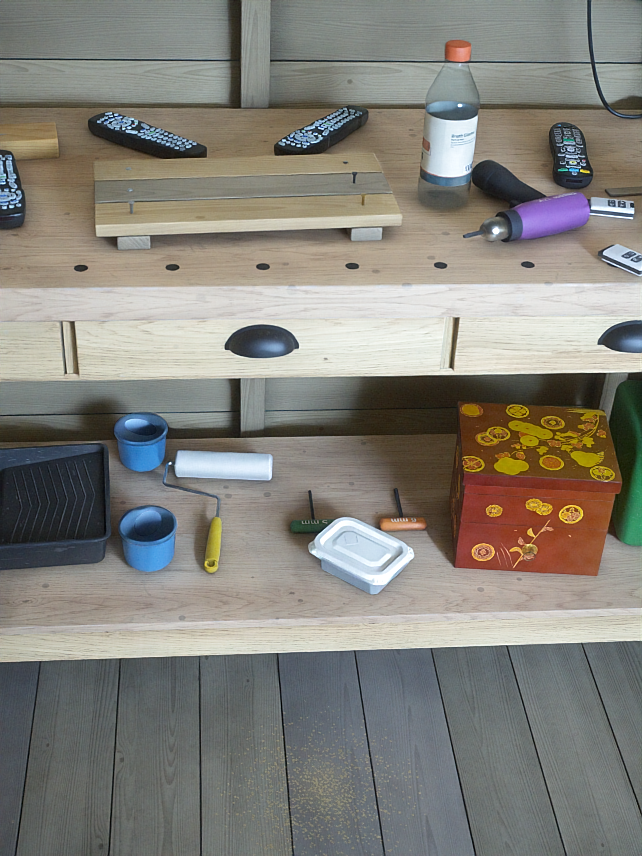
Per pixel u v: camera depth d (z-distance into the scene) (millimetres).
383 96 2209
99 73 2145
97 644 2085
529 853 2013
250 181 1817
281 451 2451
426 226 1804
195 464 2343
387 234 1779
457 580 2167
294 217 1727
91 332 1727
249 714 2228
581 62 2207
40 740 2164
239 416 2579
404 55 2169
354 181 1821
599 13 2154
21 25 2088
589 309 1704
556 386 2599
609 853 2018
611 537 2274
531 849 2019
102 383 2506
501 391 2595
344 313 1677
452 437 2509
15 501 2249
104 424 2564
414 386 2571
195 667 2315
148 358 1759
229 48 2138
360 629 2114
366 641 2131
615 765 2164
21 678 2278
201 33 2119
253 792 2091
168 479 2367
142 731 2188
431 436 2509
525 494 2091
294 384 2544
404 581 2160
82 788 2086
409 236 1776
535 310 1698
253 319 1736
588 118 2161
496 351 1798
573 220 1775
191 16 2102
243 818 2048
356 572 2103
